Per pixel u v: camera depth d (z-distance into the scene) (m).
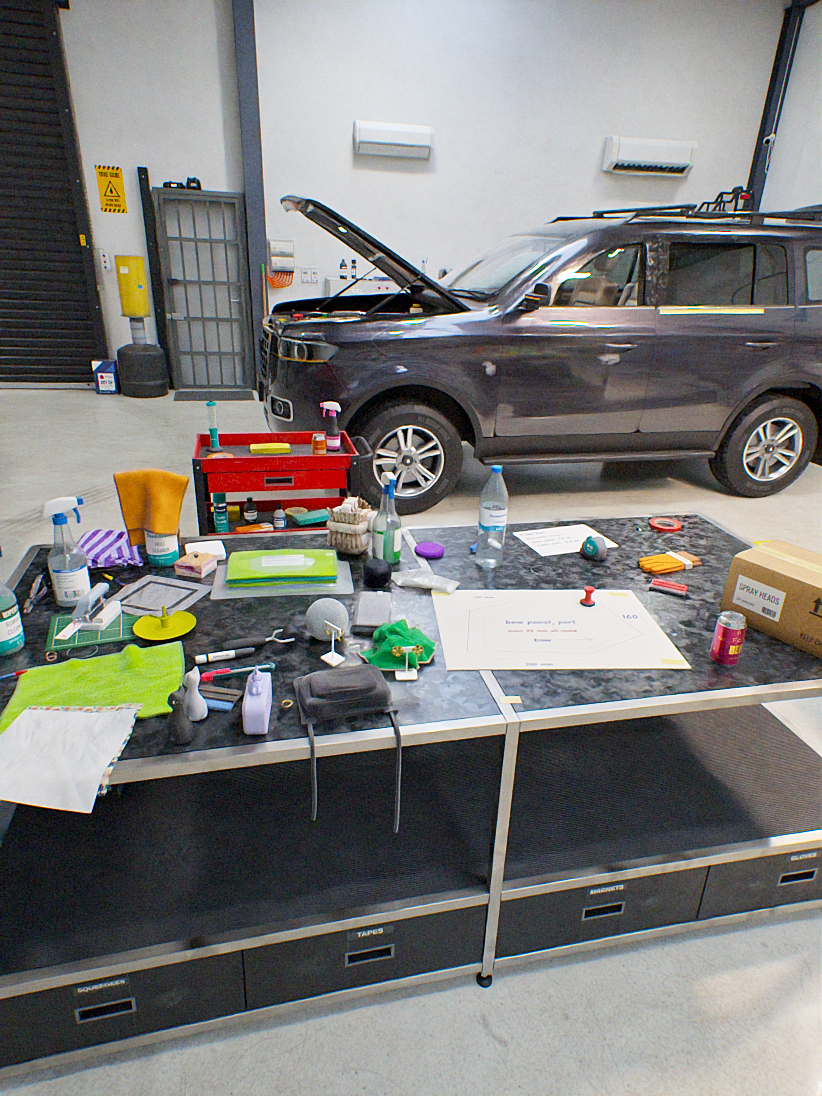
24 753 1.362
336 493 5.328
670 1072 1.673
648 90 8.607
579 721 1.553
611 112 8.604
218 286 8.364
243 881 1.716
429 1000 1.796
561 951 1.855
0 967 1.509
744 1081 1.665
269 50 7.585
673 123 8.821
